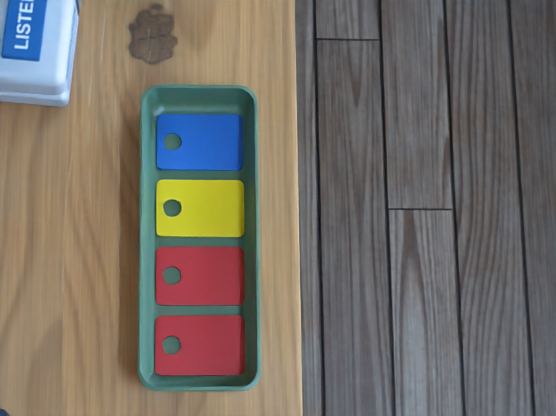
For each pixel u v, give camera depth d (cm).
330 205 170.3
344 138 172.5
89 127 91.1
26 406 86.3
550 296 169.0
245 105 91.1
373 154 172.2
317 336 166.1
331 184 170.9
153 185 89.8
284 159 91.4
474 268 169.3
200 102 91.2
